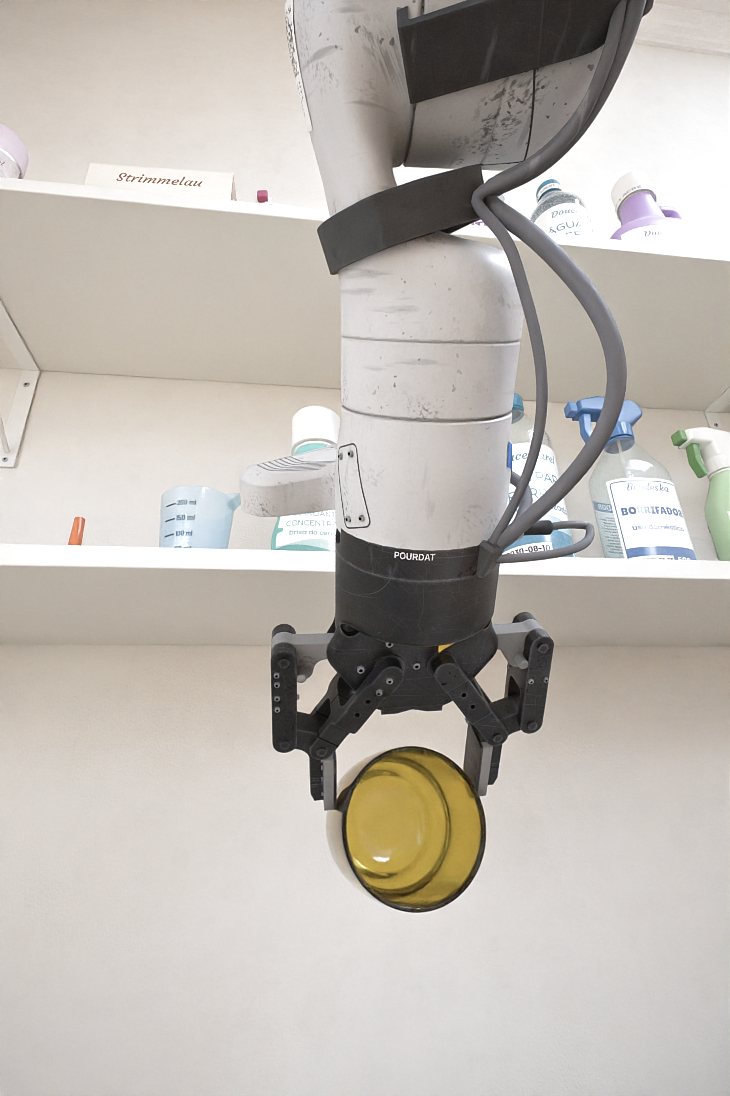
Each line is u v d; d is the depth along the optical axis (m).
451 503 0.212
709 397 0.838
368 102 0.166
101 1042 0.472
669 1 1.339
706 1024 0.532
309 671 0.272
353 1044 0.492
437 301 0.187
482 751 0.297
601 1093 0.500
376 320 0.196
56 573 0.426
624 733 0.640
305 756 0.587
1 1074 0.456
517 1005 0.519
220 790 0.563
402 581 0.224
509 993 0.523
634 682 0.668
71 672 0.592
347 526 0.232
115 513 0.675
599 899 0.565
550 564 0.468
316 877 0.542
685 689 0.672
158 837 0.540
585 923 0.555
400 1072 0.488
